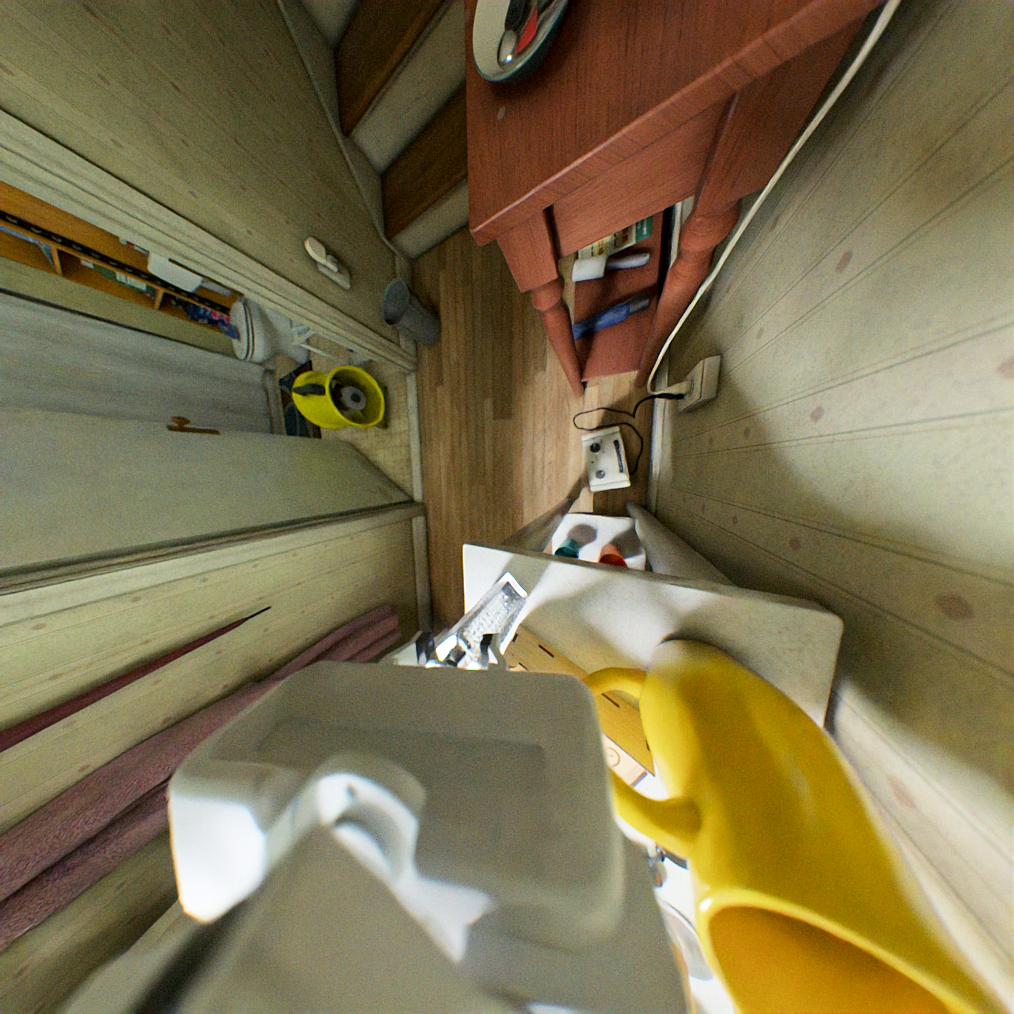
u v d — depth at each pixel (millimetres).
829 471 184
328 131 885
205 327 1907
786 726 119
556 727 96
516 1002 52
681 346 575
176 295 1560
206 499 818
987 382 110
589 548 669
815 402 199
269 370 2345
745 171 214
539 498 1065
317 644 904
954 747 114
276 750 100
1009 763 99
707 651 171
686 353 535
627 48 169
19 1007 464
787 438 228
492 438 1152
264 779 80
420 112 882
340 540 998
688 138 205
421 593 1459
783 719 122
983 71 116
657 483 734
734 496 313
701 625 190
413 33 709
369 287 1065
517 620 282
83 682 507
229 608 705
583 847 64
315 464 1324
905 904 75
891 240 151
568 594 245
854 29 145
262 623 776
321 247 836
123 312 1598
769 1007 89
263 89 719
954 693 115
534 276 327
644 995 50
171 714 616
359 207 1006
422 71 792
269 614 792
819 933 103
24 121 433
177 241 591
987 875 103
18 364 1349
